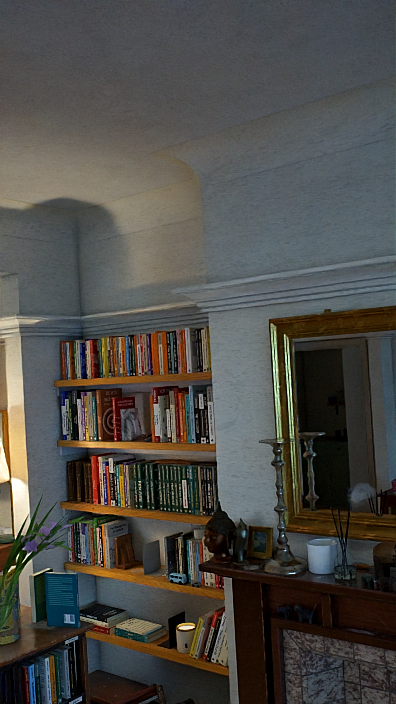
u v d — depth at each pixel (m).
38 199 3.087
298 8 1.557
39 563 3.210
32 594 2.641
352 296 2.189
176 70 1.849
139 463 3.057
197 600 3.070
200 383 3.024
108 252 3.393
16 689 2.333
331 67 1.881
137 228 3.270
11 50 1.677
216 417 2.522
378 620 2.079
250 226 2.424
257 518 2.417
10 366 3.264
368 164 2.151
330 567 2.116
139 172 2.769
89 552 3.260
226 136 2.377
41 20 1.544
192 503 2.867
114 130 2.277
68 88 1.922
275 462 2.213
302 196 2.296
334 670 2.271
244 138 2.367
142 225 3.249
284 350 2.316
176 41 1.684
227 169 2.476
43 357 3.312
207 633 2.834
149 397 3.235
